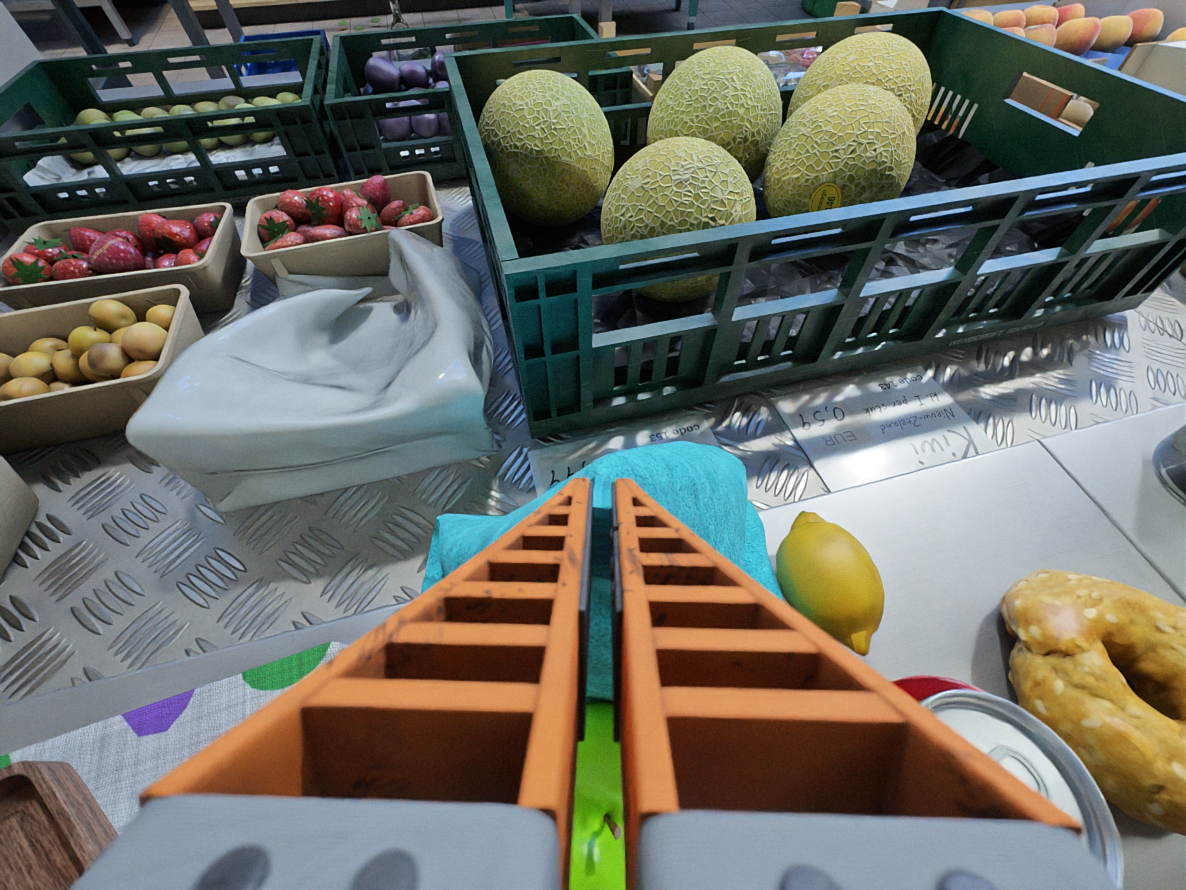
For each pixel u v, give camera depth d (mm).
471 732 52
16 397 380
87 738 240
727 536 231
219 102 783
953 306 406
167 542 352
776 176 492
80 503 372
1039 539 303
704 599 71
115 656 305
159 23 2776
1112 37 977
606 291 304
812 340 407
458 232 597
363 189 536
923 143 644
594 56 539
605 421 402
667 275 308
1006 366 451
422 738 52
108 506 370
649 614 71
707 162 381
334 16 2833
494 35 834
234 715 246
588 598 87
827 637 62
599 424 403
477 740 52
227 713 246
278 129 622
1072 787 137
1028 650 245
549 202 506
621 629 70
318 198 496
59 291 449
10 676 299
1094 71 471
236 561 342
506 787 54
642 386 396
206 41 1568
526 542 92
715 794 53
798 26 569
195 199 655
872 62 517
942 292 403
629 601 69
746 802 53
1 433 375
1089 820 132
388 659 62
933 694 151
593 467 142
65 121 746
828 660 59
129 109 785
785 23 567
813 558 249
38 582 334
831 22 575
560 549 92
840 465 384
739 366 408
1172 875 217
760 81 495
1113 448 340
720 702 51
